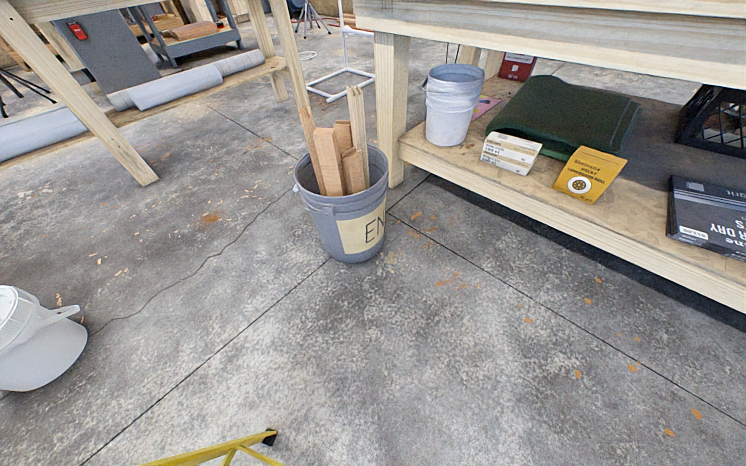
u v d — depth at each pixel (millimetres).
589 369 737
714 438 627
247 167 1495
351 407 711
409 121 1736
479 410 690
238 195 1335
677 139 959
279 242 1112
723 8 361
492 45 619
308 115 672
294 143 1638
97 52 2023
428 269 982
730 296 655
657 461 607
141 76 2260
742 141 867
